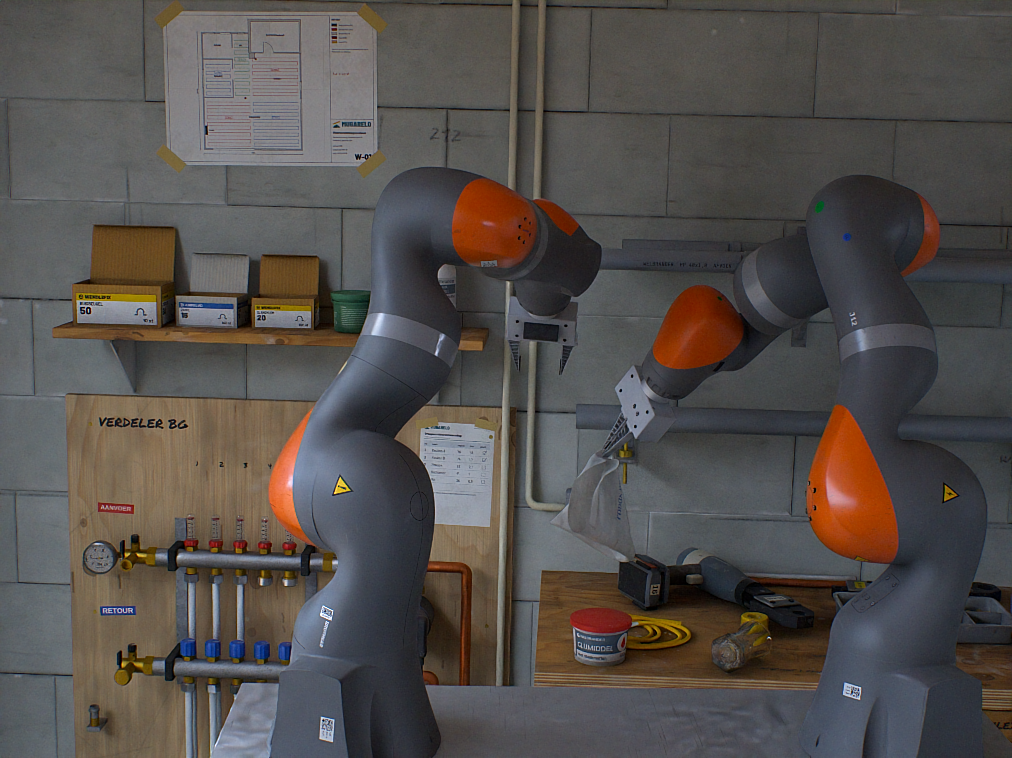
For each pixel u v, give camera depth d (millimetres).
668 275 2840
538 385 2886
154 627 2980
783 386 2868
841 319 2035
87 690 3008
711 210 2817
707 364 2367
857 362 1993
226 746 1978
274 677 2880
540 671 2379
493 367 2884
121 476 2929
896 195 2053
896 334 1980
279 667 2879
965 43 2747
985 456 2877
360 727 1883
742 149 2795
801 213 2811
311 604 1933
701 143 2796
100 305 2738
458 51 2784
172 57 2805
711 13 2755
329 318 2879
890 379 1959
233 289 2837
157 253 2846
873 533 1896
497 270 2144
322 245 2855
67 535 2974
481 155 2816
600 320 2860
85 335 2708
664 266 2643
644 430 2458
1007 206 2794
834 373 2860
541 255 2221
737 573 2740
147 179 2847
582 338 2868
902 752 1901
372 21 2779
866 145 2785
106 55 2810
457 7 2771
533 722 2086
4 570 2991
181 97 2817
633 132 2798
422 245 2001
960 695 1889
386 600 1885
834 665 1984
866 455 1915
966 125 2772
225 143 2829
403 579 1888
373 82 2799
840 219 2021
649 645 2493
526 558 2946
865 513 1894
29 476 2955
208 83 2811
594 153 2807
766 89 2775
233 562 2876
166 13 2791
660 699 2185
